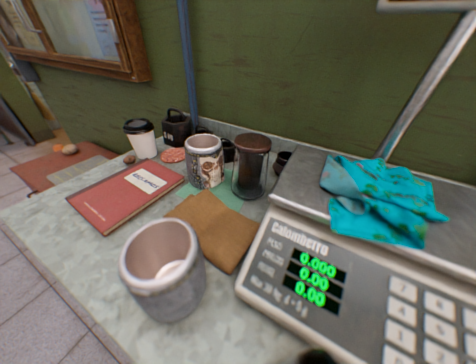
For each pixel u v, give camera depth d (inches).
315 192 11.16
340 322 7.99
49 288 39.35
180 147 24.31
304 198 10.69
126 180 17.41
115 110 39.12
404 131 12.52
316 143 21.47
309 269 9.27
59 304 37.12
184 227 9.08
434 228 9.29
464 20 9.05
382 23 13.97
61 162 44.24
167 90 28.61
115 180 17.34
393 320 7.78
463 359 6.90
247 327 9.35
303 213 10.20
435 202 10.88
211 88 24.49
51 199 15.89
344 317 8.06
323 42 16.27
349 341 7.63
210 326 9.32
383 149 13.70
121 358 31.30
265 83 20.66
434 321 7.51
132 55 24.98
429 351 7.08
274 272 9.43
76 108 47.90
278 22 17.10
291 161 13.97
